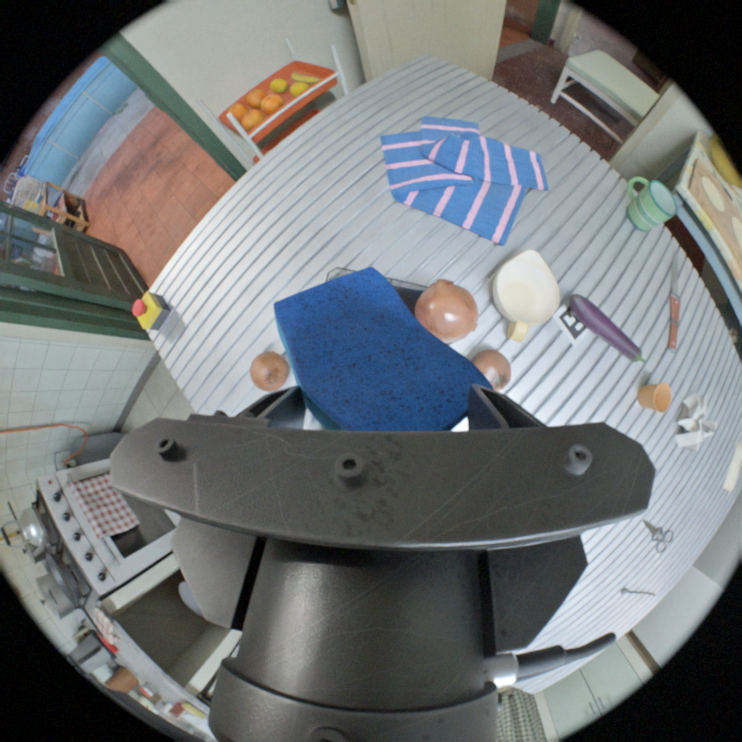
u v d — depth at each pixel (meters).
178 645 0.872
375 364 0.122
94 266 1.075
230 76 0.549
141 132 1.665
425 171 0.496
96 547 0.648
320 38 0.583
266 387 0.485
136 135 1.680
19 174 1.965
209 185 1.431
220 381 0.569
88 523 0.689
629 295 0.432
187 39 0.331
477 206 0.484
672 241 0.401
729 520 0.392
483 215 0.483
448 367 0.126
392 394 0.115
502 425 0.074
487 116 0.490
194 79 0.476
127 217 1.577
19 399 0.639
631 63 0.880
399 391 0.116
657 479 0.405
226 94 0.604
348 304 0.140
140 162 1.608
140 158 1.615
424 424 0.109
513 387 0.475
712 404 0.373
